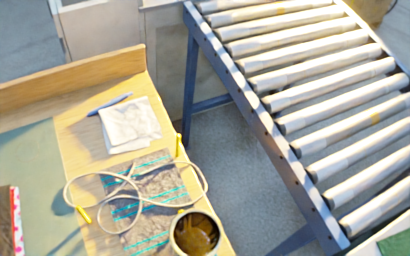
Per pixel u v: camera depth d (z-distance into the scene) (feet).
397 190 2.432
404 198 2.420
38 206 2.122
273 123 2.718
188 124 5.153
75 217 2.116
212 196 5.298
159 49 4.062
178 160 2.469
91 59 2.579
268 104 2.803
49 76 2.478
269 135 2.681
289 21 3.566
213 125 6.106
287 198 5.400
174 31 3.924
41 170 2.280
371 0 7.267
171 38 3.998
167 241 2.094
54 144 2.417
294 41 3.447
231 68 3.034
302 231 2.616
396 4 9.703
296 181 2.468
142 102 2.710
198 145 5.827
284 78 3.028
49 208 2.125
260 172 5.638
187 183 2.368
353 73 3.158
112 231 2.104
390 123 6.612
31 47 6.831
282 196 5.413
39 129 2.477
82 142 2.467
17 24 7.249
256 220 5.128
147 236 2.099
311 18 3.676
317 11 3.723
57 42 6.985
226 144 5.897
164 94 4.864
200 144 5.843
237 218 5.120
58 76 2.525
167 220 2.180
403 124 2.846
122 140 2.499
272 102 2.820
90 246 2.026
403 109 3.026
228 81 3.113
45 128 2.488
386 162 2.584
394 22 9.005
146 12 3.510
